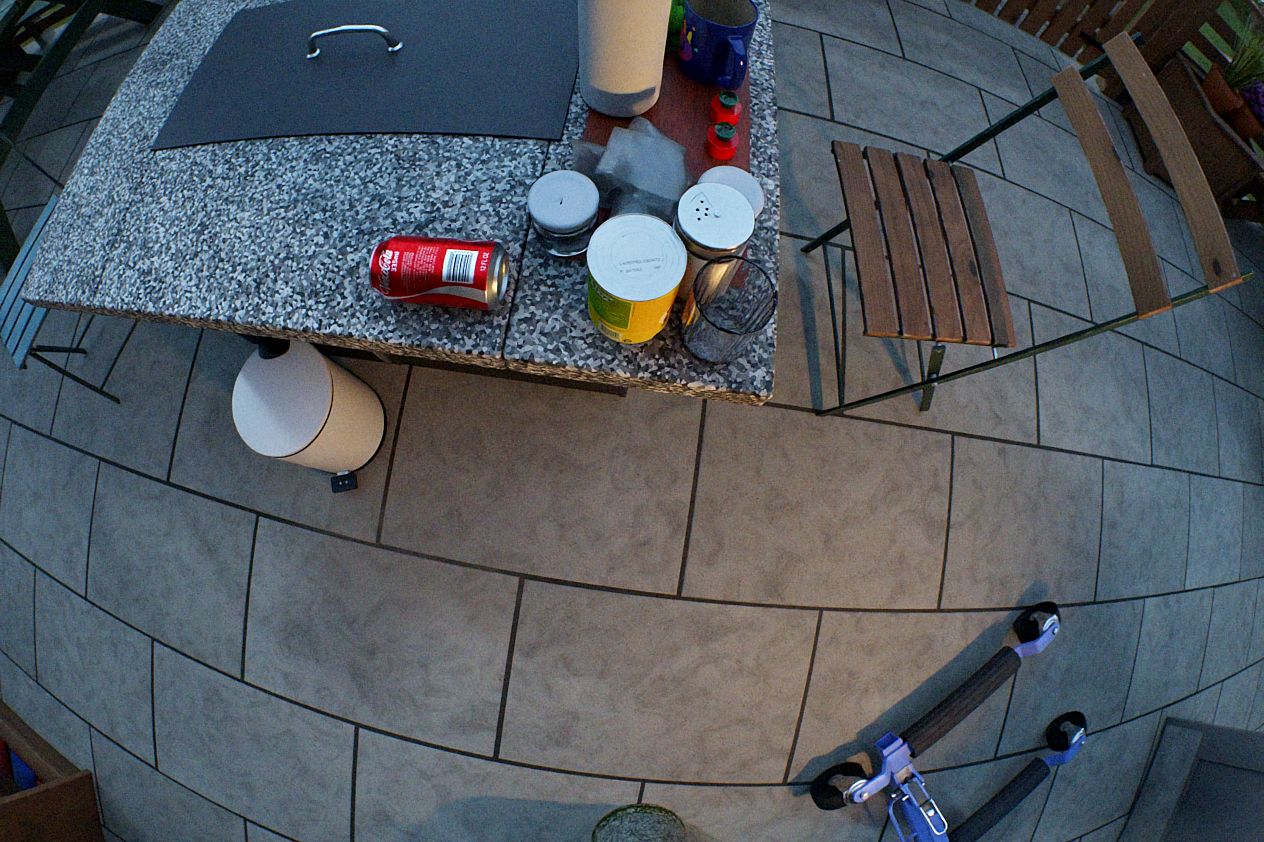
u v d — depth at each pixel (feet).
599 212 1.781
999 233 4.073
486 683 3.303
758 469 3.618
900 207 2.463
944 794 2.994
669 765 3.164
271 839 2.912
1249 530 3.299
